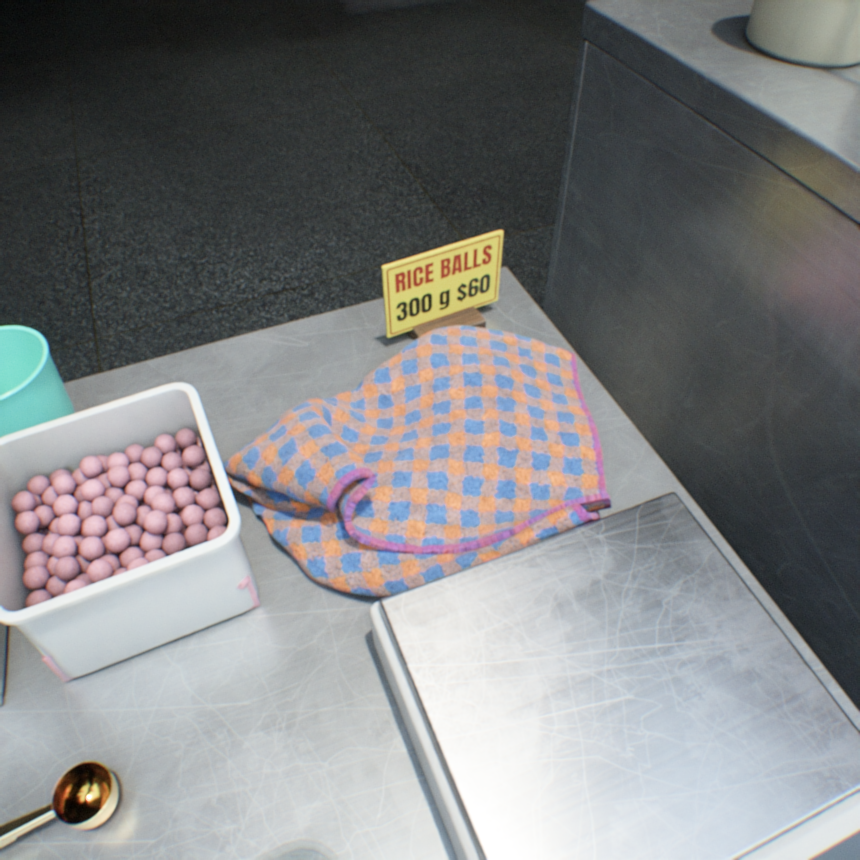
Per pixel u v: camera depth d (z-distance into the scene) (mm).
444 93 2437
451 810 320
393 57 2662
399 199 1973
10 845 350
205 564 387
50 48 2829
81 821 355
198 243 1844
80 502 439
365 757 382
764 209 489
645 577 390
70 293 1711
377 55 2678
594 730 335
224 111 2372
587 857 298
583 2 3072
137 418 458
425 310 593
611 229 674
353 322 626
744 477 593
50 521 431
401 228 1875
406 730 392
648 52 552
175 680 411
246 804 366
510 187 2010
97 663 406
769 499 571
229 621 437
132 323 1630
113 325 1627
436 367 533
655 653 360
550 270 814
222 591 411
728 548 468
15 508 421
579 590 385
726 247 536
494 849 301
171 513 433
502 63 2611
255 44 2782
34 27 3013
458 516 455
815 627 560
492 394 511
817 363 484
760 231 499
